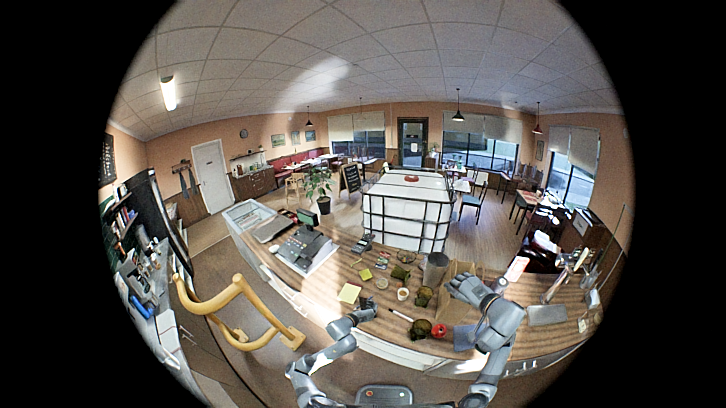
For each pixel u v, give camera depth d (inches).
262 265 62.11
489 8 15.16
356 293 33.34
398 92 152.96
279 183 207.77
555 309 12.37
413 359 27.92
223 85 57.05
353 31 41.27
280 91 107.47
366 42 50.59
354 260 44.23
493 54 40.61
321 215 139.73
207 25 11.34
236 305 50.68
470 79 82.58
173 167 85.15
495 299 9.58
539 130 80.87
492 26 22.74
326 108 251.42
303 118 244.38
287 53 49.97
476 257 80.56
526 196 88.26
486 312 9.44
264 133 188.82
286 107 184.76
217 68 37.29
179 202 95.45
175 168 87.74
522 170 146.76
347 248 49.21
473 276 13.98
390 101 205.24
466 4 17.80
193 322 21.14
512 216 114.16
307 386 9.26
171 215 61.82
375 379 29.44
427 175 87.67
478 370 15.16
